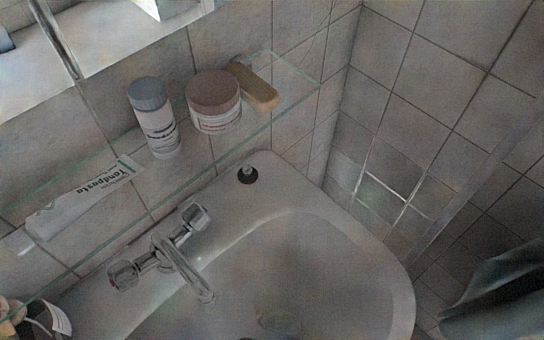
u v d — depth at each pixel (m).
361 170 1.071
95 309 0.607
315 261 0.777
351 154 1.061
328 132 1.034
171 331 0.689
